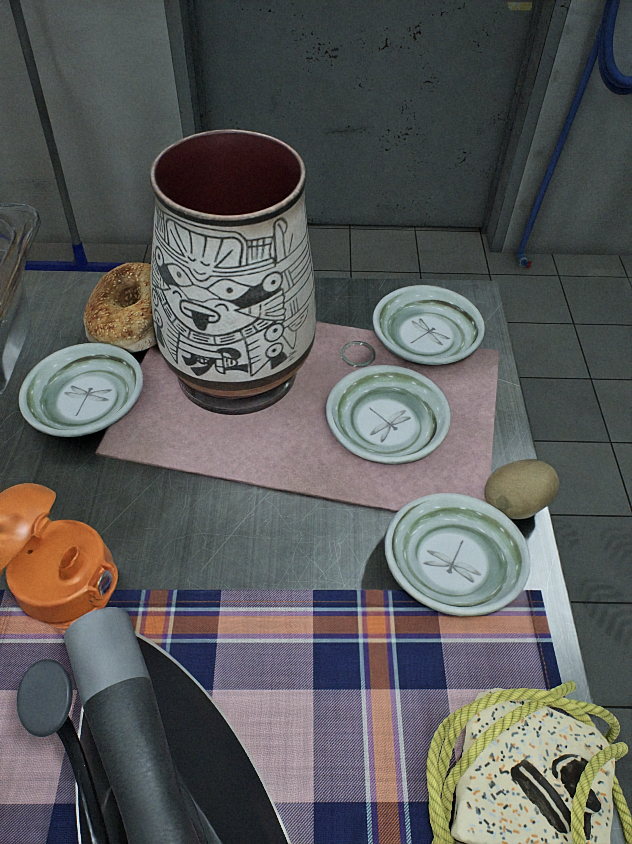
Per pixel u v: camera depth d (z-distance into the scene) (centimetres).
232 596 46.1
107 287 60.7
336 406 54.3
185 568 47.7
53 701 32.5
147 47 161.1
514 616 45.5
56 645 43.8
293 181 46.3
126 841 34.2
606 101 169.8
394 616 45.4
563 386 173.0
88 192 191.4
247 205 51.8
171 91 169.1
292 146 191.8
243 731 40.8
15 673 42.7
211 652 43.7
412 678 42.9
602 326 186.8
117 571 44.2
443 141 190.2
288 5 163.8
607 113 172.2
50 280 66.1
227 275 44.2
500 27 167.1
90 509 50.5
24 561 42.9
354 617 45.3
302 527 49.9
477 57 172.6
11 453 53.5
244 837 35.4
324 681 42.7
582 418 166.7
